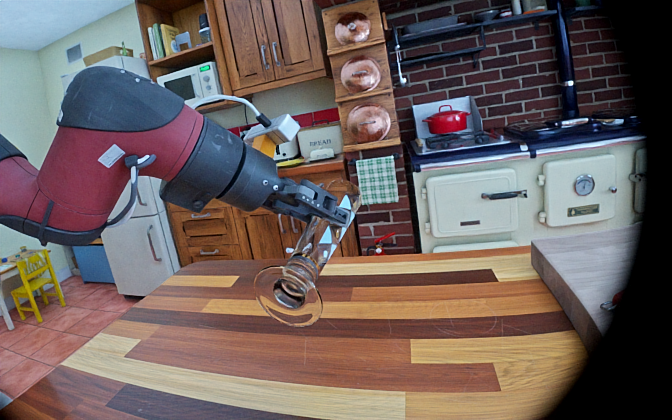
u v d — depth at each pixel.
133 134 0.291
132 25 2.777
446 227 1.502
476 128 1.884
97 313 2.408
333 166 1.819
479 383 0.291
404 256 0.596
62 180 0.287
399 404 0.293
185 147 0.313
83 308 2.527
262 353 0.411
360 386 0.327
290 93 2.428
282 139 0.383
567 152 1.210
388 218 1.776
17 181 0.309
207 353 0.430
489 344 0.338
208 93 2.195
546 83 1.789
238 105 2.518
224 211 2.151
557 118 1.477
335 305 0.488
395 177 1.683
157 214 2.267
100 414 0.337
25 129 3.063
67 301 2.695
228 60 2.189
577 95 1.737
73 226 0.307
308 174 1.904
